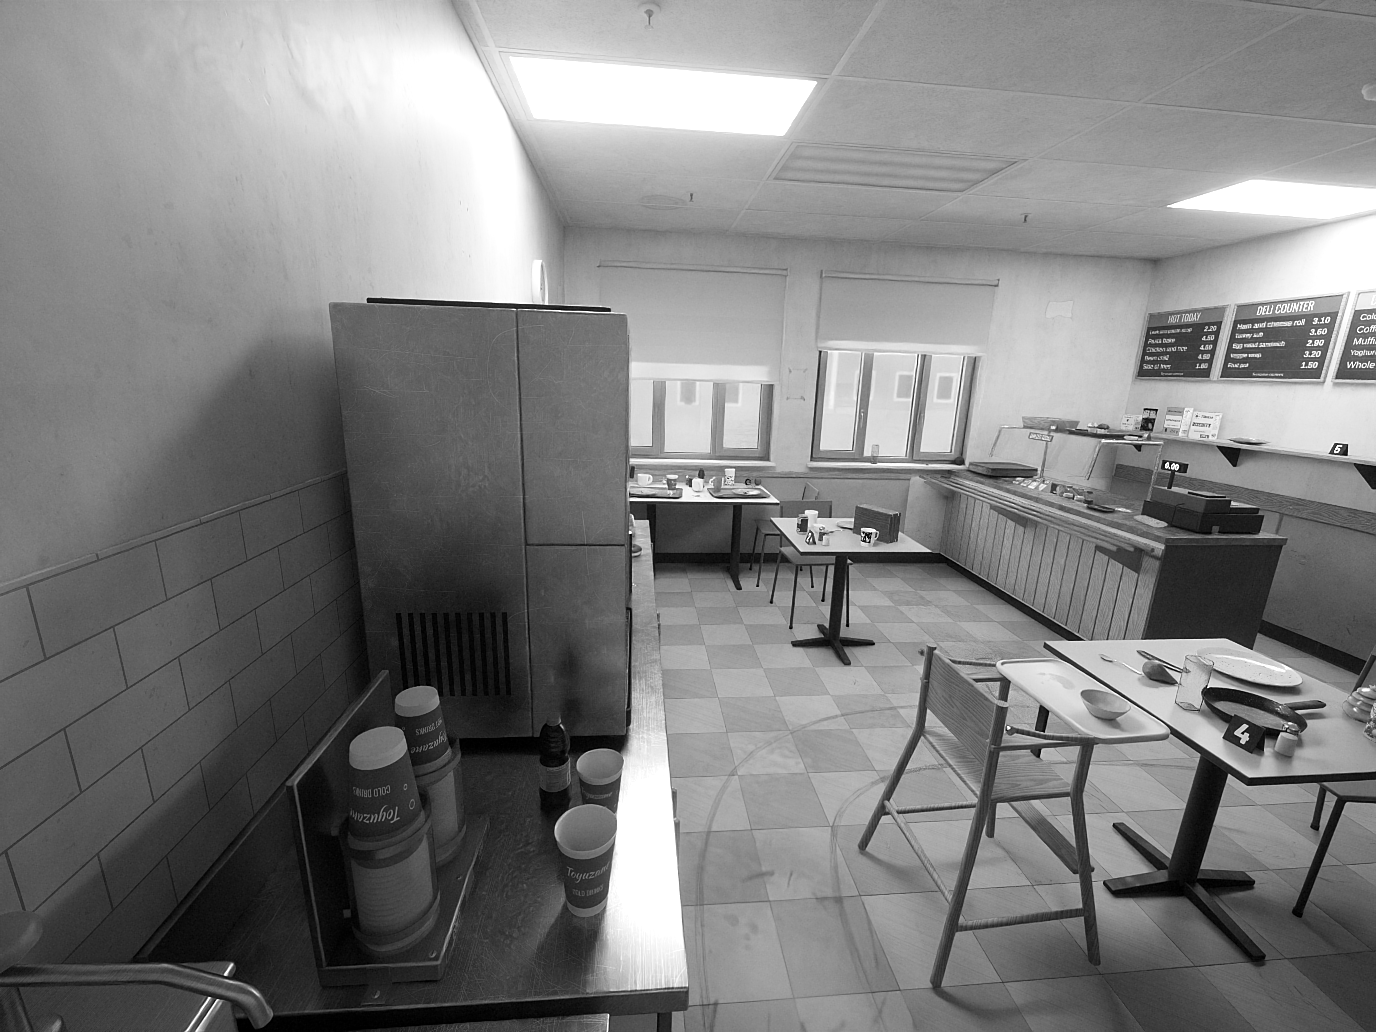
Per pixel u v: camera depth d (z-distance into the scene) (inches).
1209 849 84.53
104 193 24.21
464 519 42.27
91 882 23.52
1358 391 139.40
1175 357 186.90
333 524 42.58
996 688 127.83
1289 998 63.81
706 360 188.69
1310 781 56.26
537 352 39.92
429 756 33.00
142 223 26.12
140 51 25.85
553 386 40.56
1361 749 60.34
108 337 24.50
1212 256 175.55
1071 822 89.11
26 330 21.14
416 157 58.64
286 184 36.91
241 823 32.68
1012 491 169.71
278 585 36.01
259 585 34.17
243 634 32.79
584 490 42.55
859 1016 60.96
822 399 198.17
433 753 33.16
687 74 84.65
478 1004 28.02
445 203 67.69
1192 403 181.78
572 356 40.19
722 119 99.33
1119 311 197.96
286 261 37.02
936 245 186.36
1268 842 86.11
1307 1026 60.98
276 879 34.29
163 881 27.19
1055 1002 62.88
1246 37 70.55
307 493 39.14
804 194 138.70
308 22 39.08
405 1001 27.93
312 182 39.88
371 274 48.98
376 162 49.65
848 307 188.77
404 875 28.69
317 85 40.32
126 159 25.24
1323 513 145.50
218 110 30.78
